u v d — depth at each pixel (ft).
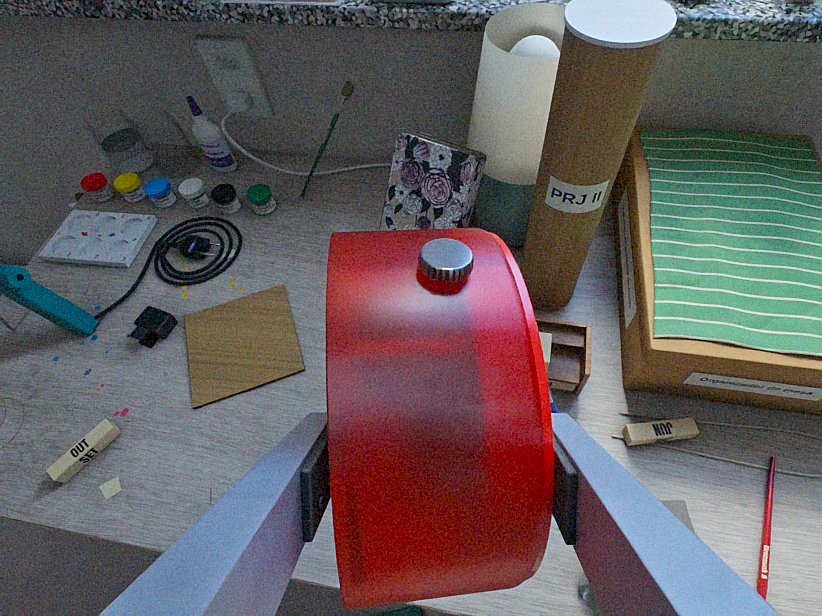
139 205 2.461
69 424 1.807
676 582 0.198
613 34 1.044
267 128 2.550
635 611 0.219
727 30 1.593
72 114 2.716
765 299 1.526
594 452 0.330
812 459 1.588
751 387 1.574
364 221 2.309
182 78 2.376
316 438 0.356
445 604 1.419
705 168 1.869
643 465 1.608
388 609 3.451
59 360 1.967
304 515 0.316
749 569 1.425
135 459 1.717
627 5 1.110
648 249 1.669
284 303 2.046
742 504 1.524
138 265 2.233
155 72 2.374
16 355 1.993
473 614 1.401
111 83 2.480
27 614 3.561
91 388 1.887
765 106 1.980
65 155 3.029
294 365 1.877
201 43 2.156
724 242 1.656
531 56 1.518
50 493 1.667
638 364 1.613
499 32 1.651
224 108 2.488
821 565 1.421
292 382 1.852
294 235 2.283
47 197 3.459
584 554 0.295
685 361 1.482
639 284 1.653
